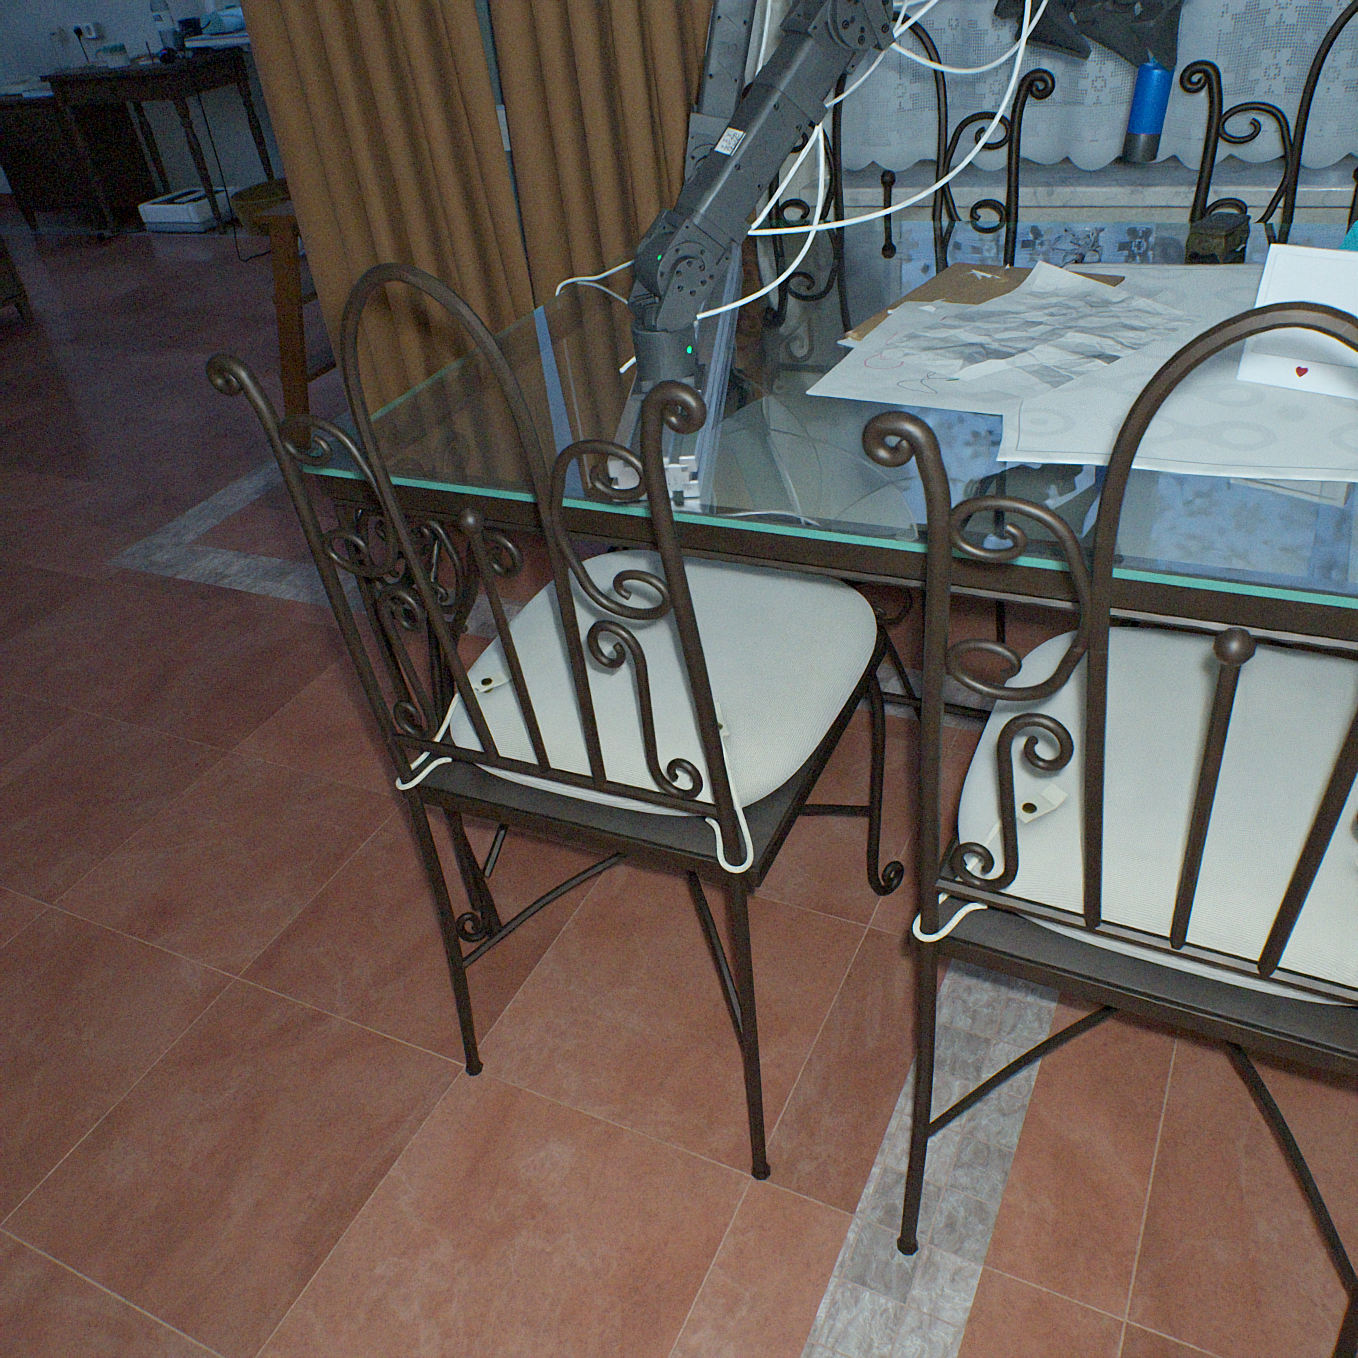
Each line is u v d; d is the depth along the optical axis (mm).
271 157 5740
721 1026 1487
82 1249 1339
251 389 946
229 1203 1364
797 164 1069
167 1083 1516
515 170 2138
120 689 2318
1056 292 1340
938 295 1389
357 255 2371
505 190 2171
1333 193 1643
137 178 6063
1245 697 1082
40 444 3503
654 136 2011
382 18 2076
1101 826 823
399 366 2530
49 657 2454
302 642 2383
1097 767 788
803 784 1180
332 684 2242
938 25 1795
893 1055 1422
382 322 2461
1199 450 1001
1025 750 811
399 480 1159
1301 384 1069
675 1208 1295
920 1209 1261
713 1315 1196
